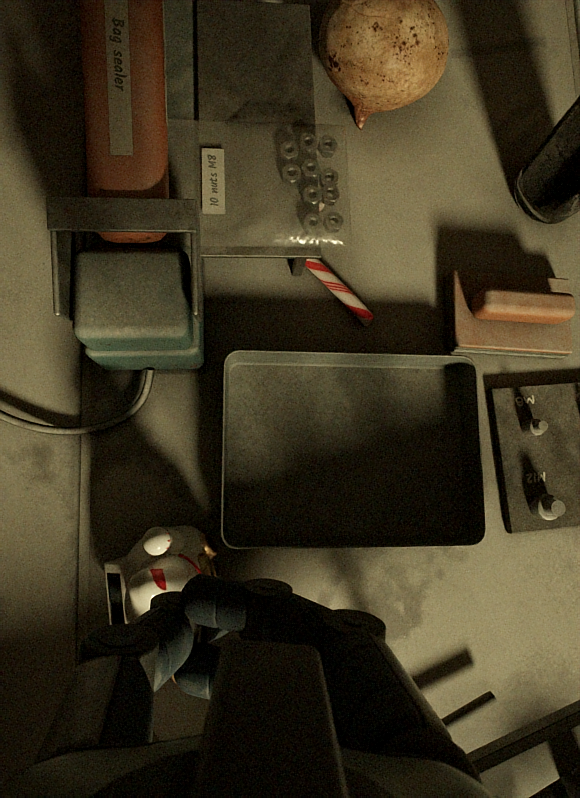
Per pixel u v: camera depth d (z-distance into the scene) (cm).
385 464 39.1
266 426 38.6
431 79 37.7
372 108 40.8
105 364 34.9
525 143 44.5
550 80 45.7
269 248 34.3
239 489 37.7
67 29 41.0
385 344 40.6
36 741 33.7
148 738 10.2
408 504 38.8
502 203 43.5
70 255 30.1
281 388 39.1
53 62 40.5
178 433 38.0
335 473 38.6
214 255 33.8
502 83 45.2
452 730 37.0
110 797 5.6
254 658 6.3
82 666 11.9
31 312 37.6
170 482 37.5
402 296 41.4
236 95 35.6
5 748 33.4
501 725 37.4
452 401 40.3
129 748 7.2
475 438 37.5
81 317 28.9
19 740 33.6
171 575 28.2
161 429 37.9
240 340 39.5
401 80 36.6
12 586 34.8
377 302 41.1
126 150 27.9
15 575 35.0
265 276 40.4
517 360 41.6
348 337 40.4
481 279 40.4
